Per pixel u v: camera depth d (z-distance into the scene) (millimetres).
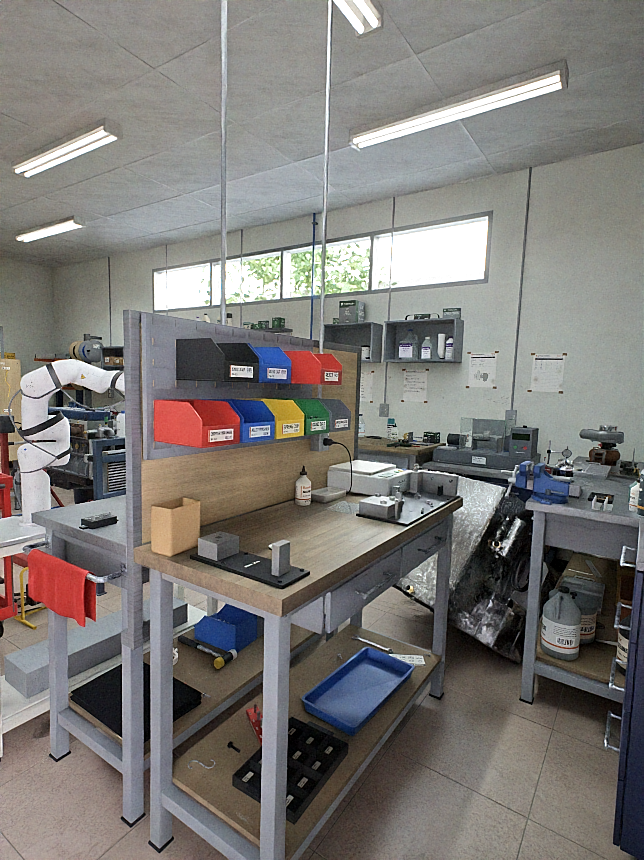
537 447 3685
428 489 2104
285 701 1140
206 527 1540
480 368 3879
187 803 1367
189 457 1483
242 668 1971
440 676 2115
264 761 1150
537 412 3667
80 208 4726
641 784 1333
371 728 1652
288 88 2705
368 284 4388
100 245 6012
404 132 2983
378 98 2772
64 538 1609
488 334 3826
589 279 3415
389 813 1560
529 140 3195
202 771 1454
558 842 1486
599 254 3372
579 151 3329
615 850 1470
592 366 3443
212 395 1504
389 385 4344
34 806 1557
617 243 3309
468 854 1437
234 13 2180
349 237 4463
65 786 1632
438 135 3156
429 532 1855
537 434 3442
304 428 1603
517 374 3727
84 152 3375
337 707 1746
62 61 2553
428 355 3937
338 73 2564
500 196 3705
